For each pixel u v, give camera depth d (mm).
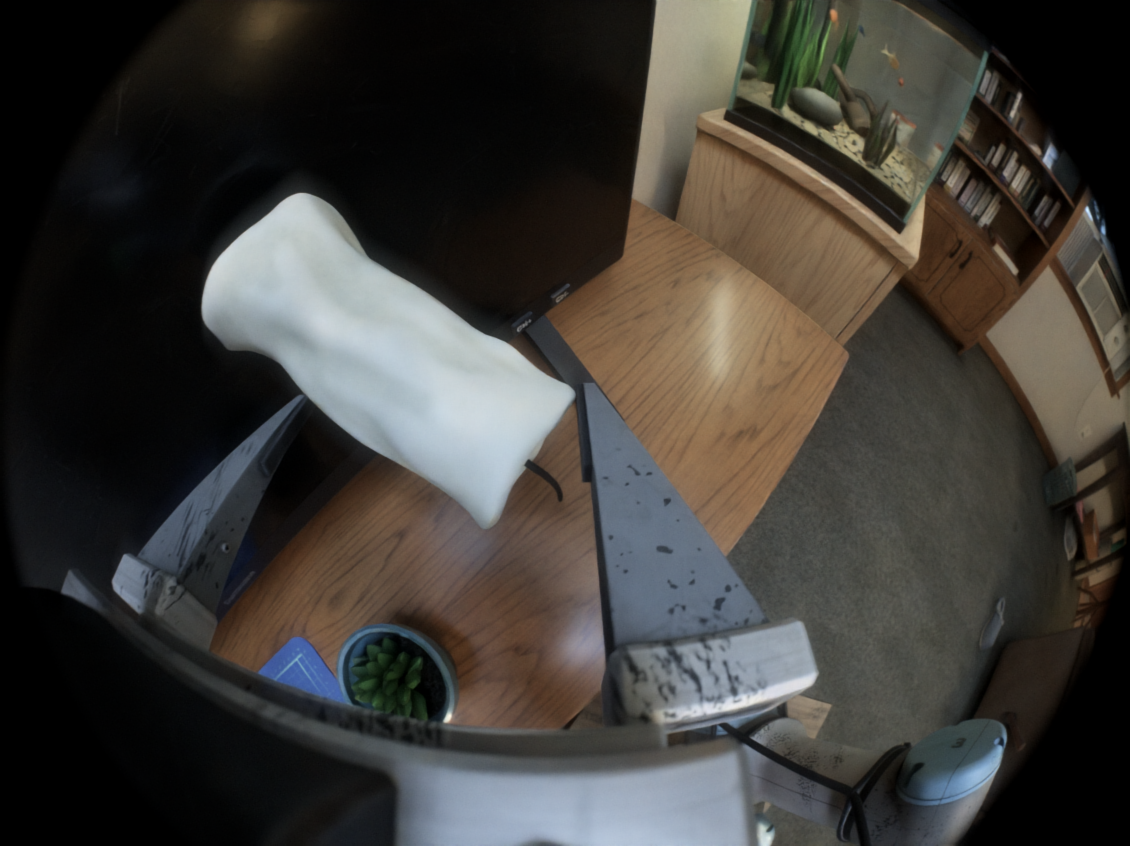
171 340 101
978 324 944
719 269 482
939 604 747
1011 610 653
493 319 293
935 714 570
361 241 159
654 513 69
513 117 165
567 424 391
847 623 771
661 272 476
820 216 438
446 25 95
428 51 102
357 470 284
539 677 296
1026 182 385
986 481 904
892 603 776
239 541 70
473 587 328
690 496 362
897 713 617
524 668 299
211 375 131
